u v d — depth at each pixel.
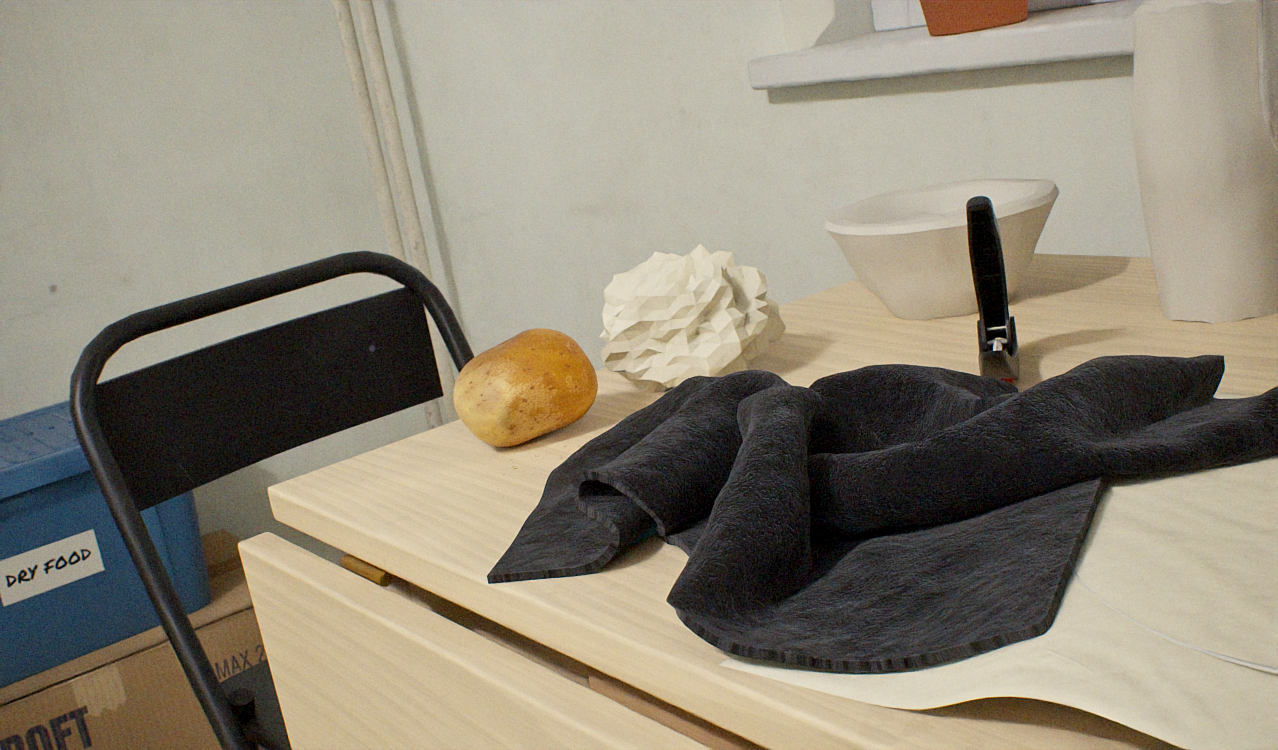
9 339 1.856
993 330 0.834
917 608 0.523
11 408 1.866
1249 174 0.810
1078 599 0.481
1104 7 1.186
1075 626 0.464
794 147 1.434
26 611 1.577
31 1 1.829
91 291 1.910
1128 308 0.908
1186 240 0.835
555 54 1.722
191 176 1.972
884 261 0.951
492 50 1.833
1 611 1.561
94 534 1.607
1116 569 0.495
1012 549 0.532
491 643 0.653
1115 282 0.978
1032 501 0.568
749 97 1.466
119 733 1.616
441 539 0.721
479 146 1.930
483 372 0.835
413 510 0.775
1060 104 1.165
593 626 0.588
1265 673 0.418
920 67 1.233
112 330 1.269
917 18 1.416
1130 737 0.436
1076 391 0.587
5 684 1.577
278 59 2.026
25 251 1.856
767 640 0.527
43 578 1.581
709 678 0.526
